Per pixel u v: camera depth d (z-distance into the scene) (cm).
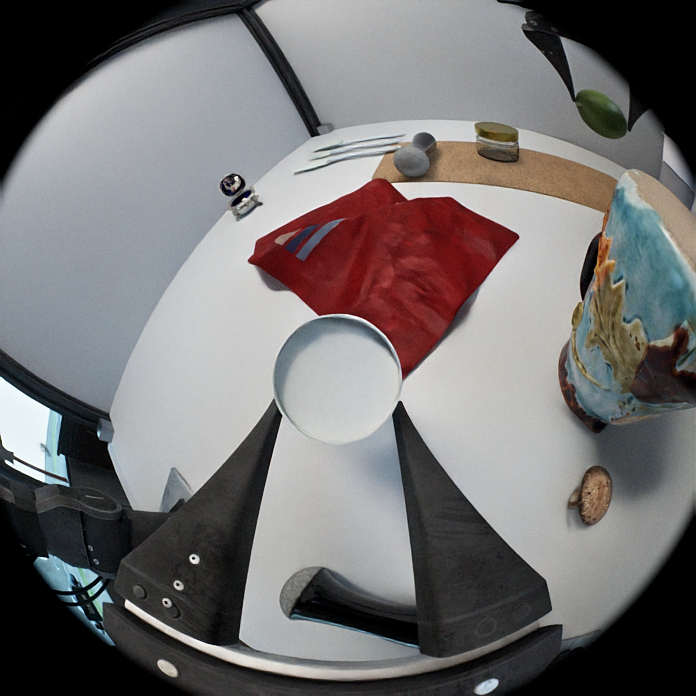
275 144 57.7
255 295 32.3
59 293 22.2
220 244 45.2
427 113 47.9
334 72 41.5
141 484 25.3
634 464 8.5
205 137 38.8
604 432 11.8
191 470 23.6
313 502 18.4
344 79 43.8
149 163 30.5
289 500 19.0
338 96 51.0
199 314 35.9
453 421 17.9
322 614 9.4
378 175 37.1
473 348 19.8
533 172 26.9
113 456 31.5
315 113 59.5
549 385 15.9
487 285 21.8
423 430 18.4
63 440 74.6
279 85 45.4
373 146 46.0
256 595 14.5
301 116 59.2
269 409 9.9
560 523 10.4
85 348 30.8
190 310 37.8
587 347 10.0
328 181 42.1
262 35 23.7
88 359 31.8
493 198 26.9
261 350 27.5
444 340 21.1
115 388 39.1
